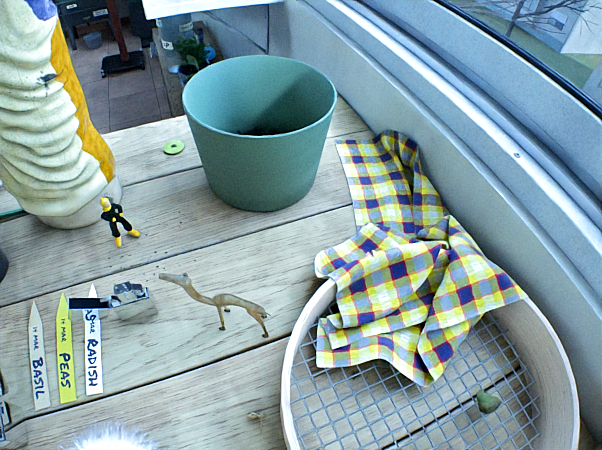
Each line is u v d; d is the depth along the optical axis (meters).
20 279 0.349
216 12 1.363
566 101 0.305
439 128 0.411
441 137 0.409
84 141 0.328
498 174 0.360
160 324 0.335
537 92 0.334
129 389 0.299
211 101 0.428
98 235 0.393
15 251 0.370
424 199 0.433
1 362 0.292
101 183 0.364
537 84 0.330
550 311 0.318
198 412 0.288
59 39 0.244
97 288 0.352
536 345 0.302
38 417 0.268
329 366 0.305
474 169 0.373
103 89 2.089
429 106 0.432
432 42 0.470
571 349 0.300
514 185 0.343
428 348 0.313
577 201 0.301
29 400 0.275
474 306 0.316
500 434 0.285
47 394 0.279
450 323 0.309
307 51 0.683
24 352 0.302
